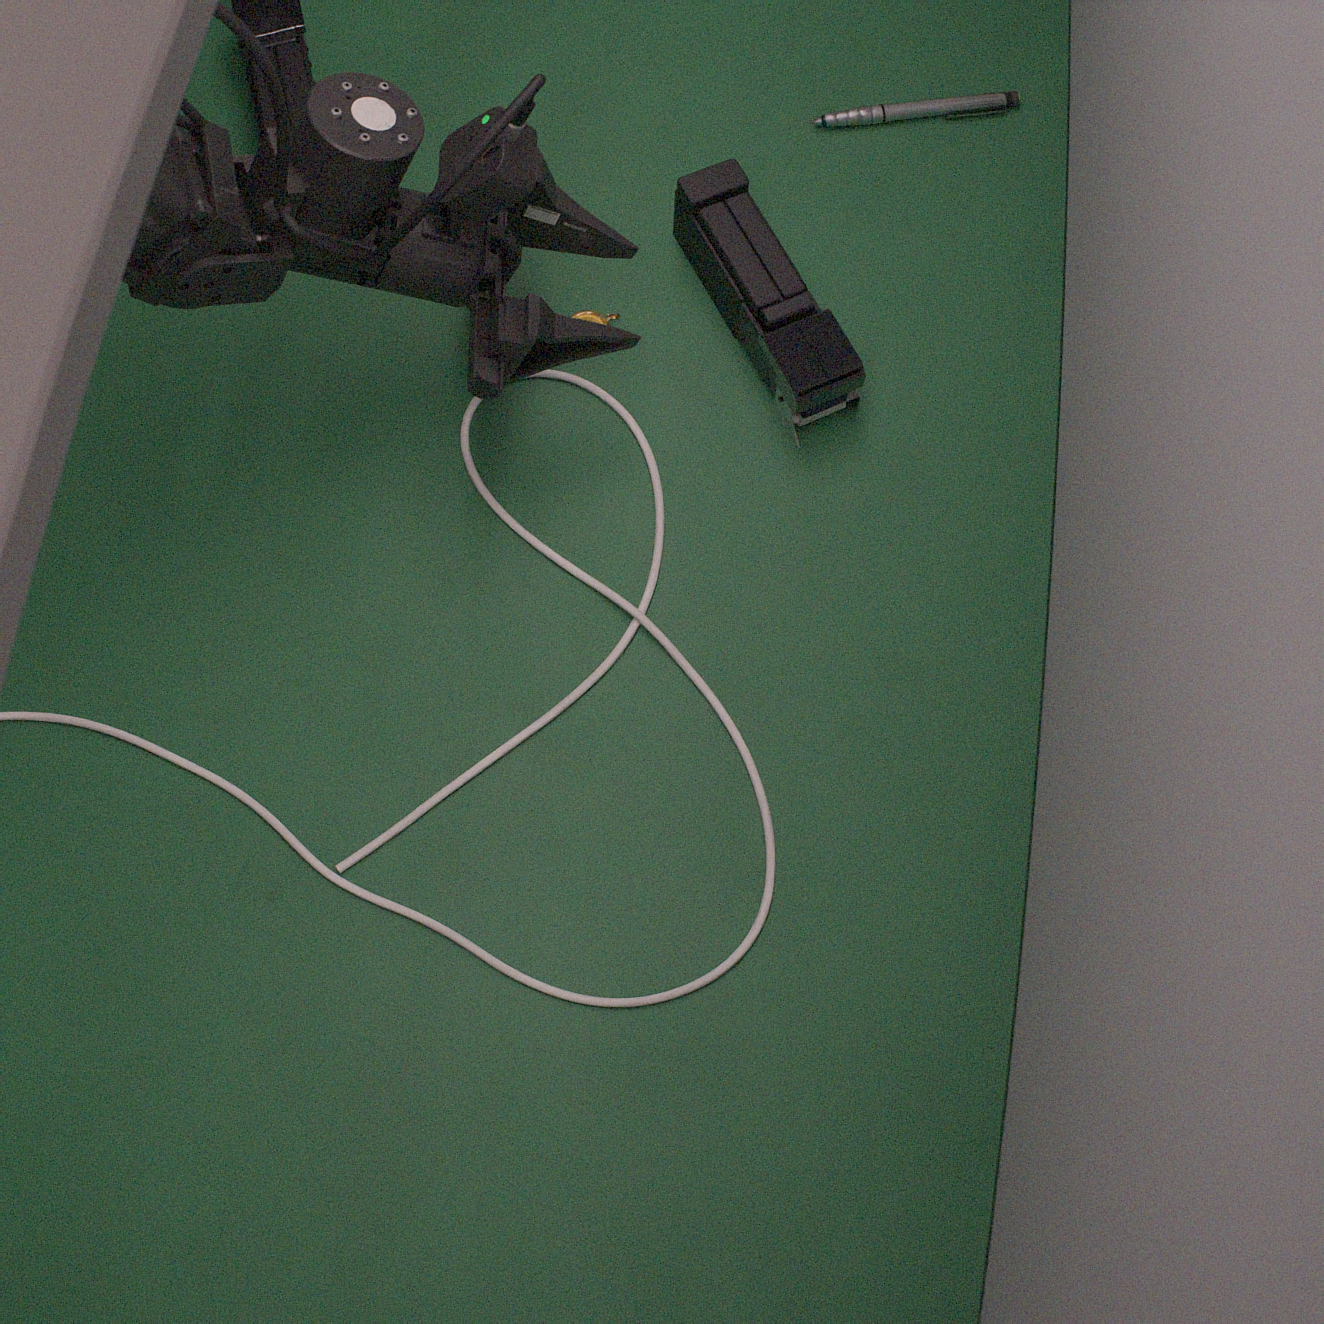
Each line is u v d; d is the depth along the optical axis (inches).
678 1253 35.65
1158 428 31.63
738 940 38.03
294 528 41.24
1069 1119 30.70
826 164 45.07
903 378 42.87
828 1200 36.08
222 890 38.20
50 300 10.48
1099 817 32.38
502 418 42.31
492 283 38.44
